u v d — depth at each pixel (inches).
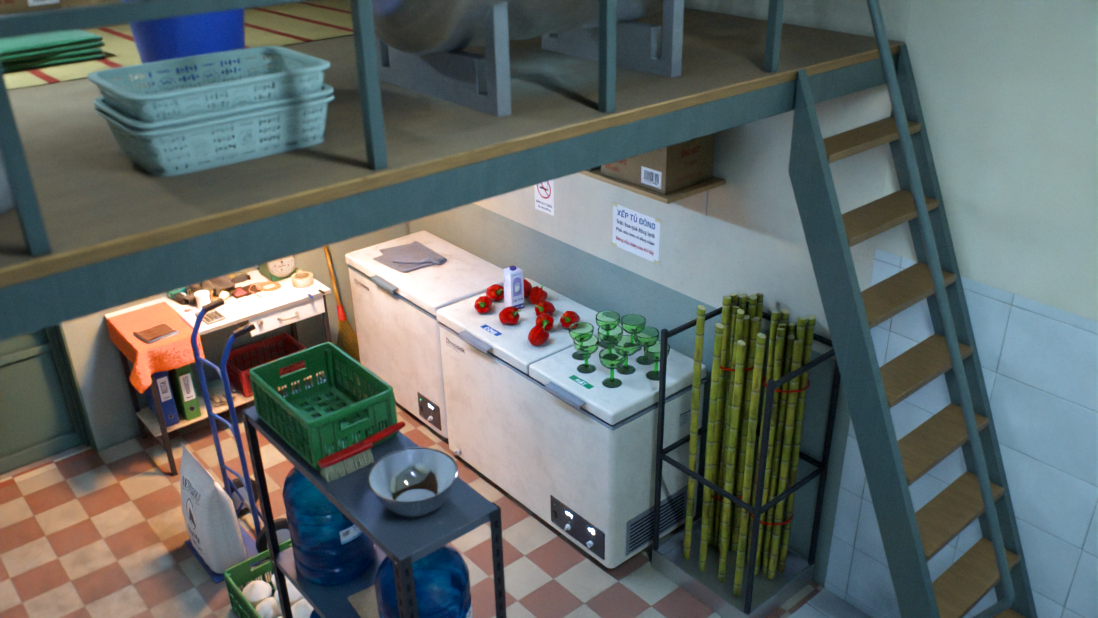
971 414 99.03
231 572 154.11
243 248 67.89
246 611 149.22
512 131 83.45
